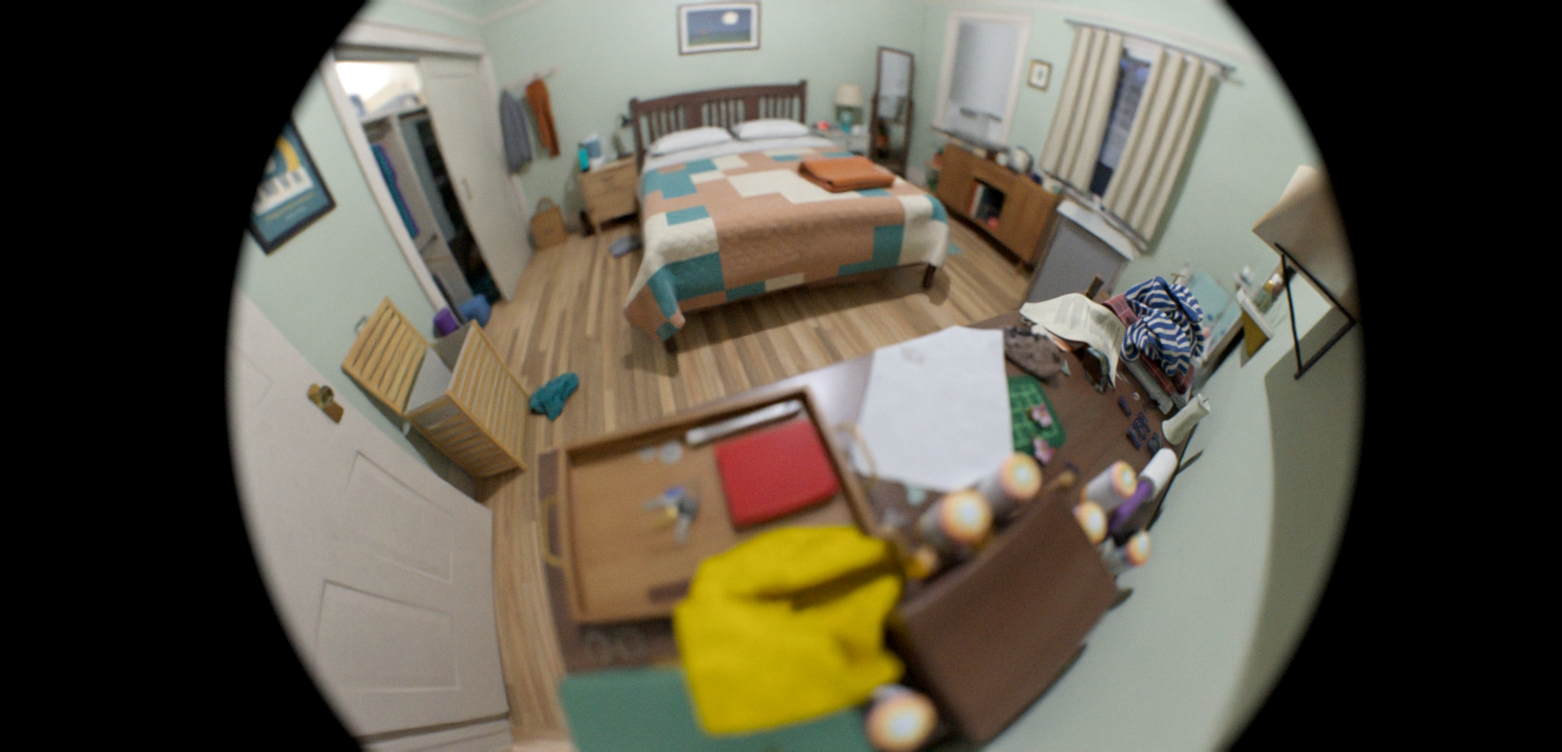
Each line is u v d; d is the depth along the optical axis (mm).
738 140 2467
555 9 1006
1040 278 1345
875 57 2328
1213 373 512
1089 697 118
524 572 897
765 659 181
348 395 412
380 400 576
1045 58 1272
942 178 2592
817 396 435
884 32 2091
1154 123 786
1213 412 356
